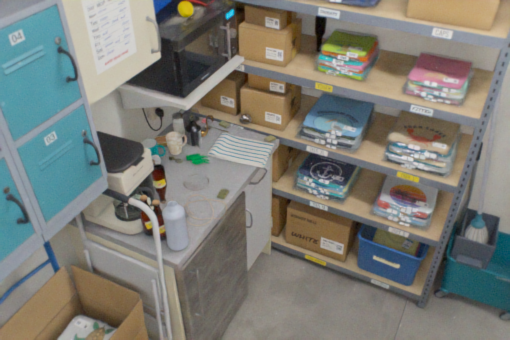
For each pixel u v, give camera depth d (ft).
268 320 9.126
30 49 4.162
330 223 9.291
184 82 6.619
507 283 8.477
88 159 5.208
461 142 8.310
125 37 5.620
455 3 6.073
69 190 5.081
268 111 8.460
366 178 9.482
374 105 9.046
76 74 4.523
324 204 8.932
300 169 8.986
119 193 6.051
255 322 9.094
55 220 5.022
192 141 8.239
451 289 9.196
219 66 7.360
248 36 7.779
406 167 7.774
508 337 8.823
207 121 8.909
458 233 9.060
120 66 5.688
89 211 6.755
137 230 6.696
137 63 5.948
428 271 8.684
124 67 5.756
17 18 3.967
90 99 5.400
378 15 6.504
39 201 4.748
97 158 5.143
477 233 8.647
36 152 4.541
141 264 6.627
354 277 9.892
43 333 6.252
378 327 8.998
